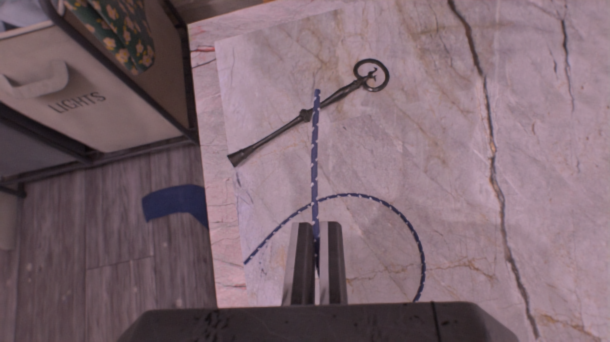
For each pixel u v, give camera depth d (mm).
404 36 328
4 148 946
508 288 262
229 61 347
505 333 112
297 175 307
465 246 274
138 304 1038
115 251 1090
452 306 110
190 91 1100
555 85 297
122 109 883
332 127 314
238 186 312
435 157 295
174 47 1071
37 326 1062
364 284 277
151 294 1040
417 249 278
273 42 346
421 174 293
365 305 112
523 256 267
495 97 301
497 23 318
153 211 1098
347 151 307
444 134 299
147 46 547
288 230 296
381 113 312
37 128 926
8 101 782
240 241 299
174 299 1027
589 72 296
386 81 314
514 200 278
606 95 289
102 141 1000
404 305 112
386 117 310
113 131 957
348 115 315
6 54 666
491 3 324
